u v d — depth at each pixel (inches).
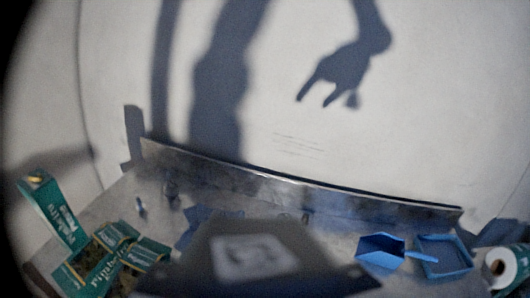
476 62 16.76
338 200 23.69
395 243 20.32
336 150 22.70
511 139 20.71
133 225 13.19
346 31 17.09
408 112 20.40
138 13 14.54
